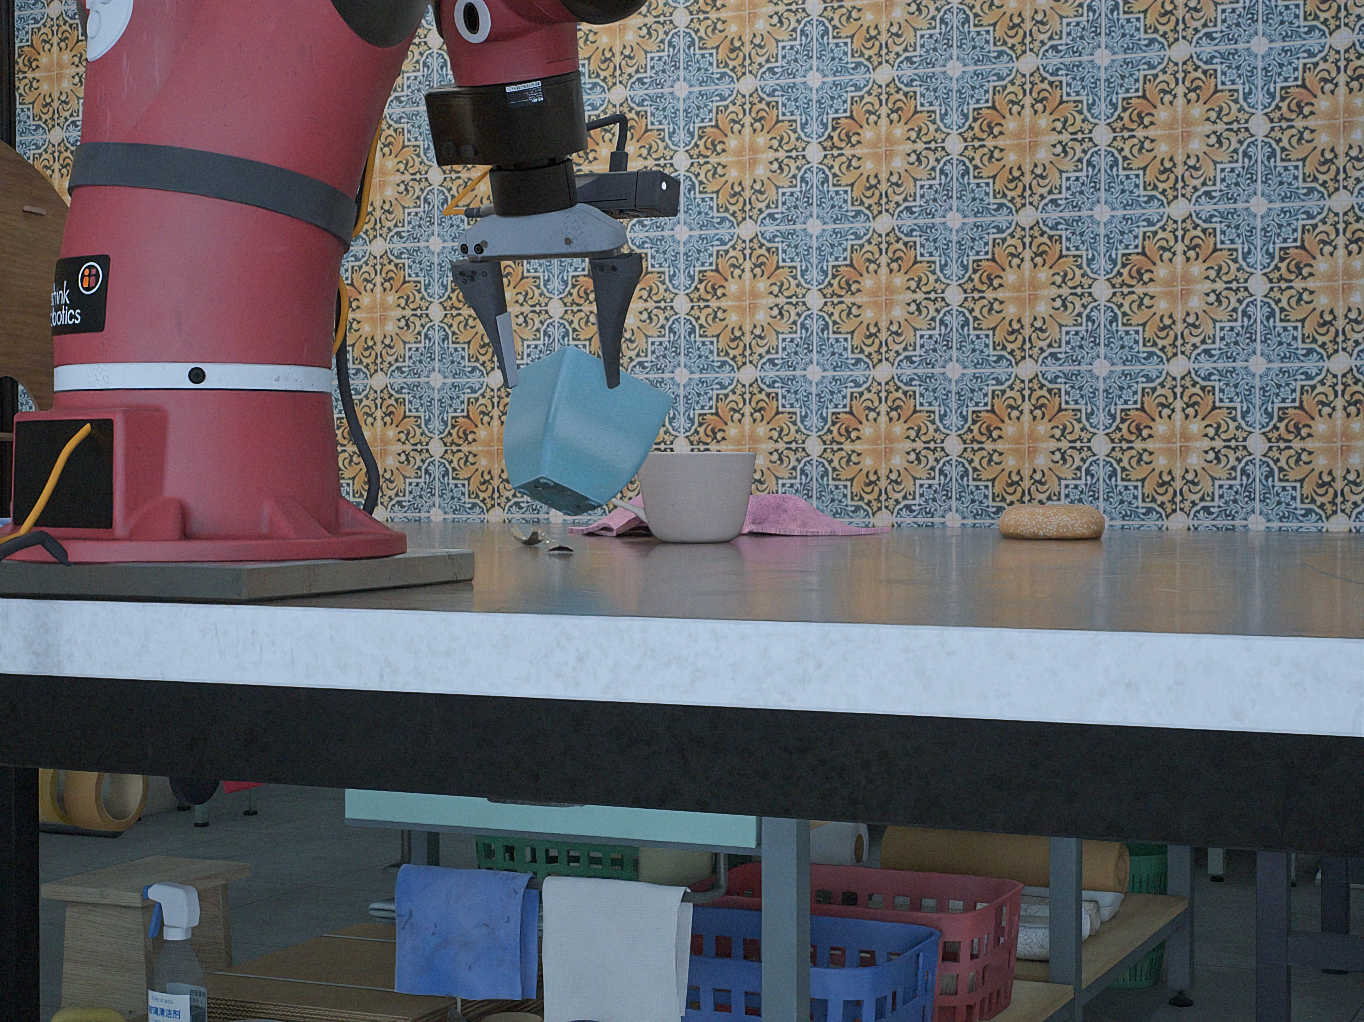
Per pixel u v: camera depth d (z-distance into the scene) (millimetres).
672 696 938
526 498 2442
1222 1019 4117
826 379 2298
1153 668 856
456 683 980
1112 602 1035
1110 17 2173
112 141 1121
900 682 897
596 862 4308
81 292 1119
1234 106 2127
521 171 1526
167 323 1103
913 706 895
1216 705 846
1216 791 857
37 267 1505
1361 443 2086
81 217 1127
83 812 2820
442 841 6049
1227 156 2130
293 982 3216
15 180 1478
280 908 5146
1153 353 2162
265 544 1082
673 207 1593
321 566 1093
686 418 2363
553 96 1507
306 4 1122
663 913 2498
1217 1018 4124
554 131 1512
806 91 2301
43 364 1512
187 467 1102
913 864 4283
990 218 2225
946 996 3172
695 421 2359
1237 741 853
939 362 2249
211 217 1104
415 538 1923
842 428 2292
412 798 2658
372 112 1156
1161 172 2156
